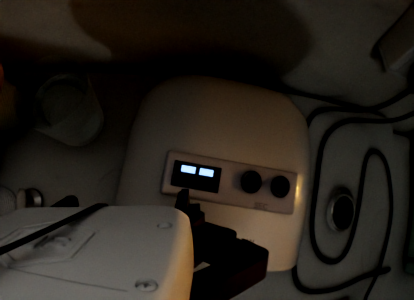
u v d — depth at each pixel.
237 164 0.178
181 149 0.193
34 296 0.052
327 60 0.200
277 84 0.282
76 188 0.287
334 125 0.245
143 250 0.073
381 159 0.222
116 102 0.303
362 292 0.186
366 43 0.147
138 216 0.100
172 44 0.255
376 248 0.196
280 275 0.225
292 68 0.238
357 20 0.129
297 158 0.177
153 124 0.210
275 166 0.175
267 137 0.181
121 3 0.204
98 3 0.207
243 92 0.199
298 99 0.266
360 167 0.229
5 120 0.283
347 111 0.227
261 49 0.225
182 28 0.225
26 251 0.078
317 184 0.235
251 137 0.183
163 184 0.185
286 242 0.164
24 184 0.298
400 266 0.203
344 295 0.194
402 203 0.232
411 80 0.117
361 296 0.184
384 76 0.173
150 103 0.225
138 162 0.210
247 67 0.265
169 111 0.207
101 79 0.313
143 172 0.203
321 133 0.251
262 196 0.170
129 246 0.076
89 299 0.051
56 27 0.250
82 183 0.287
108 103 0.304
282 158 0.176
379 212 0.207
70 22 0.240
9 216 0.120
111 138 0.294
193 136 0.192
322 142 0.245
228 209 0.174
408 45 0.090
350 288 0.194
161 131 0.204
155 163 0.199
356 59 0.176
